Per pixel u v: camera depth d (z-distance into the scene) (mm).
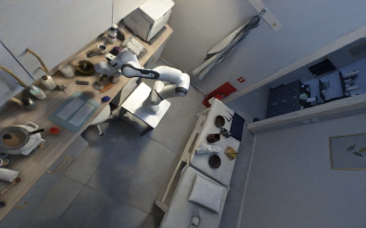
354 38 1413
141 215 1891
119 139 2025
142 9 1338
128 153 2029
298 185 2108
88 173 1756
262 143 3084
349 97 2001
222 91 2710
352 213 1557
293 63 1823
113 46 1443
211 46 2108
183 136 2518
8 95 536
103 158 1872
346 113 2081
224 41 1849
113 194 1814
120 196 1843
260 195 2471
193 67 2568
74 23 593
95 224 1655
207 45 2121
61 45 606
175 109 2597
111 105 2103
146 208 1941
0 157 830
